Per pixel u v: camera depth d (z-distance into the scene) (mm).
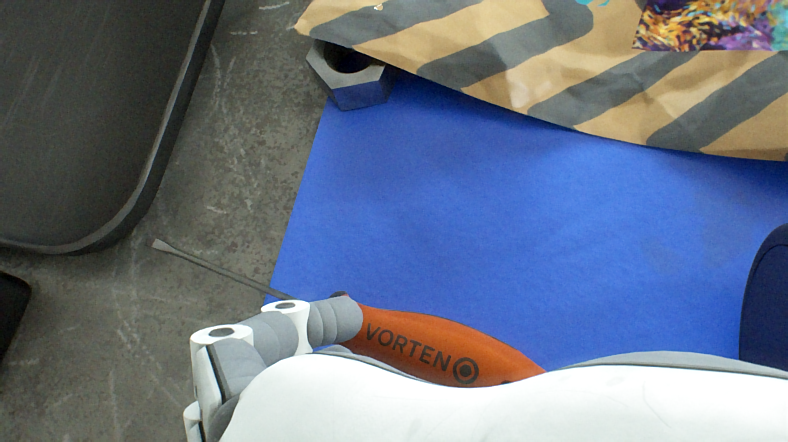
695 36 241
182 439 231
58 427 241
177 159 270
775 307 178
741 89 227
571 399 79
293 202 255
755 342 192
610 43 251
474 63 247
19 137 282
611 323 219
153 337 246
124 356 245
